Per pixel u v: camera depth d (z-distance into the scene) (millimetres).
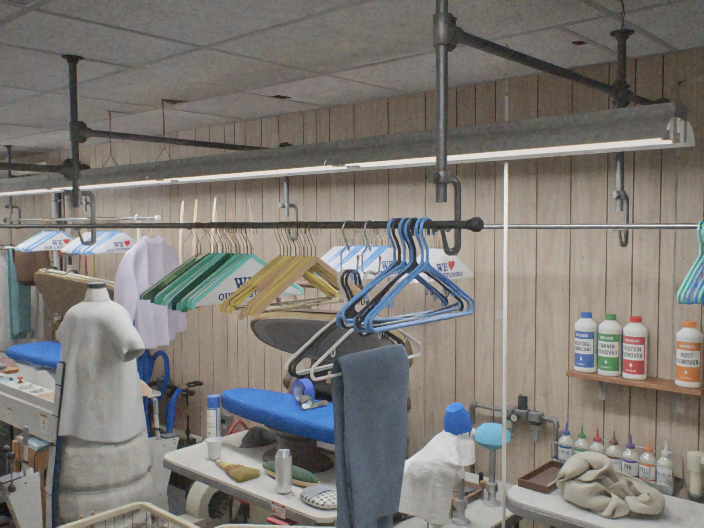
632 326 2628
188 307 1852
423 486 2394
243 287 1801
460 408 2501
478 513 2651
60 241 4933
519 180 3016
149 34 2298
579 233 2846
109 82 3076
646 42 2443
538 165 2953
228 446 3403
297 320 3287
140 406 3621
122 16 2102
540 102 2934
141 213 5049
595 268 2807
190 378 4732
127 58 2635
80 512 3368
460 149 2201
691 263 2564
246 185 4245
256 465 3133
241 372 4359
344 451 1642
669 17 2143
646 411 2697
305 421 2935
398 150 2380
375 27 2224
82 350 3394
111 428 3409
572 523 2278
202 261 2069
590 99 2790
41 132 4701
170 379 4842
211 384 4575
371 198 3582
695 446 2583
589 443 2858
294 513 2647
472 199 3178
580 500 2320
